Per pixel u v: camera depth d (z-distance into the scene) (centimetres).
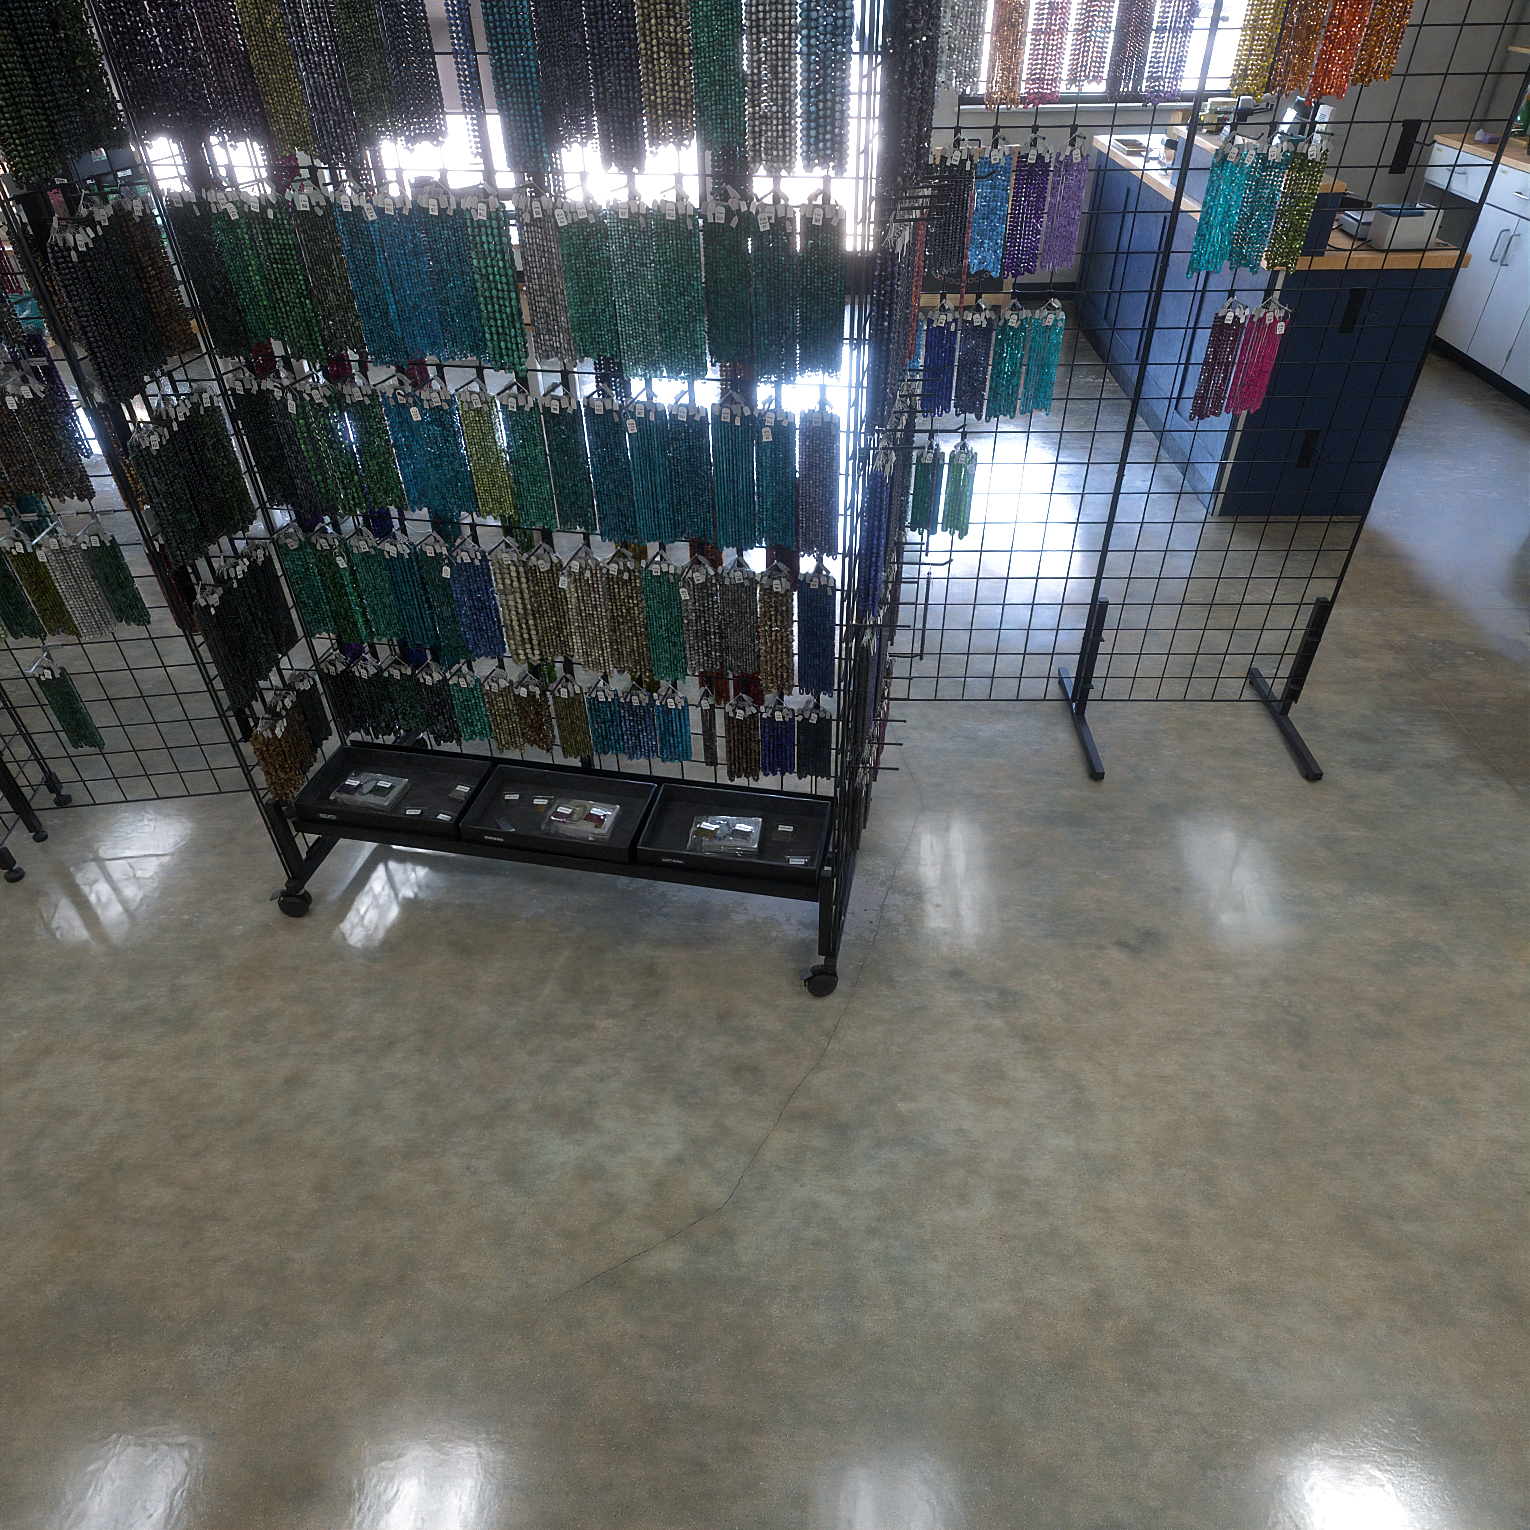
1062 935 232.4
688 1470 152.6
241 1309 171.6
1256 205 206.8
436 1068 207.6
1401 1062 205.2
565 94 149.5
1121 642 327.1
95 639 338.3
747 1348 165.6
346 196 163.7
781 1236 179.7
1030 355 226.4
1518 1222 179.6
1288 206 206.6
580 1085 204.0
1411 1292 170.7
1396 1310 168.6
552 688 218.8
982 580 359.7
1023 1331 166.9
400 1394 161.2
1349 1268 173.9
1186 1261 175.3
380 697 229.3
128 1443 156.5
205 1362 165.2
